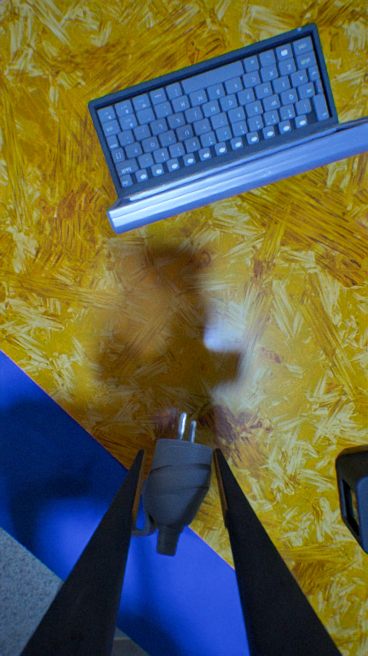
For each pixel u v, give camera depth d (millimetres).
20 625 1201
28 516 292
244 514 130
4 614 1193
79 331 266
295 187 251
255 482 287
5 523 293
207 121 226
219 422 278
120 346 268
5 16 232
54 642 84
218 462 168
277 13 233
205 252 257
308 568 300
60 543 296
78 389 273
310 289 262
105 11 232
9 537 1147
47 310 263
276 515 292
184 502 155
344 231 256
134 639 312
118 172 230
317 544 296
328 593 304
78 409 275
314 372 273
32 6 231
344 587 303
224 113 225
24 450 283
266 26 234
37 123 242
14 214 252
